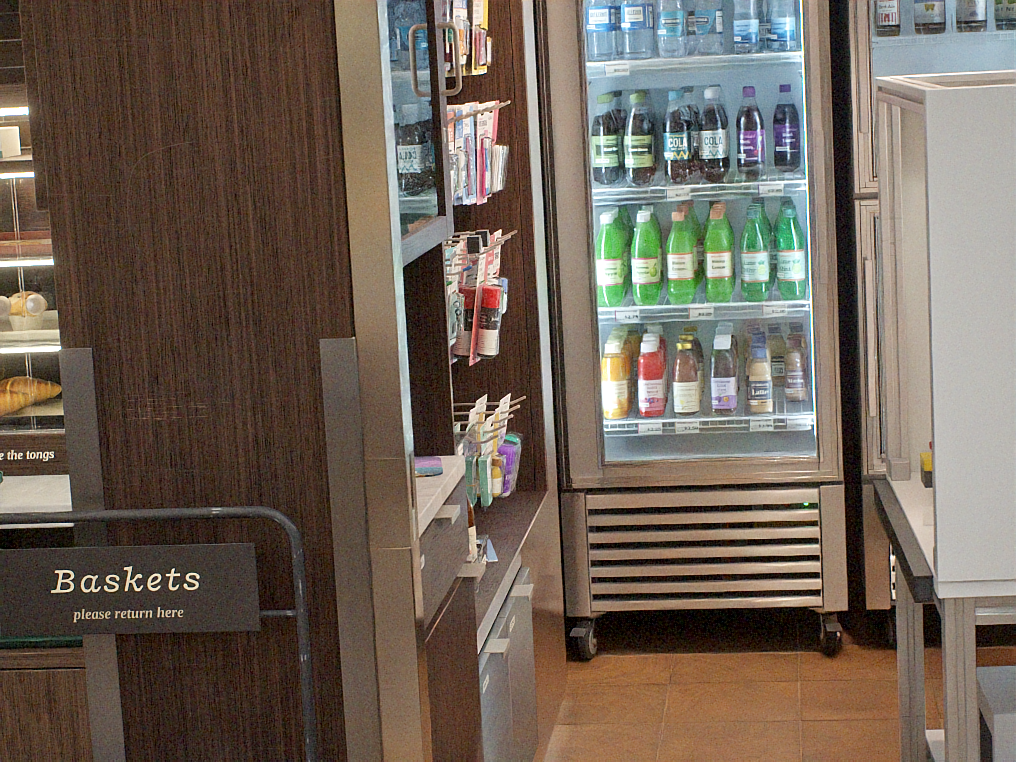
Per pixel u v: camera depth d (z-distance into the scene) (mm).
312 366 2999
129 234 3000
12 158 3854
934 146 3329
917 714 4285
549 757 5031
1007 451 3392
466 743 3736
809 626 6003
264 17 2933
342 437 3007
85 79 2974
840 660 5668
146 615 3000
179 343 3016
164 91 2964
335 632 3054
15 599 3019
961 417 3389
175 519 2982
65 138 2990
